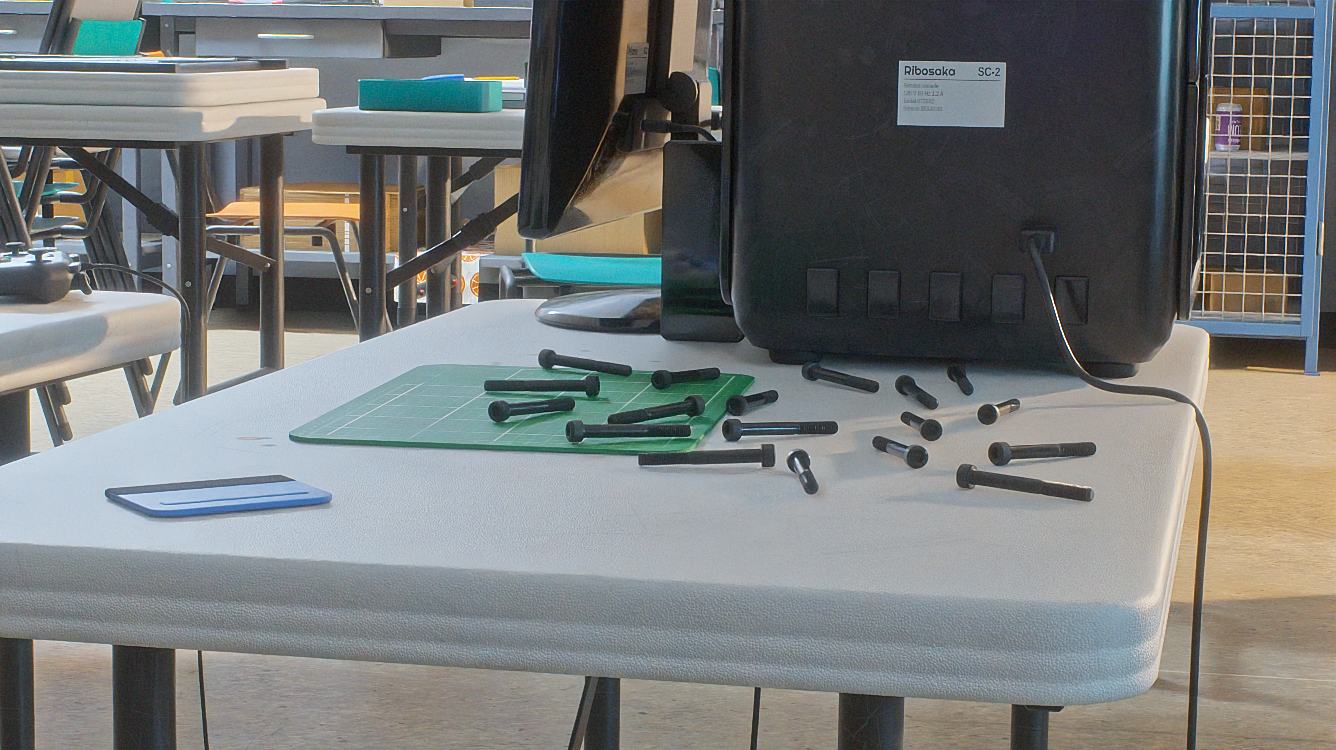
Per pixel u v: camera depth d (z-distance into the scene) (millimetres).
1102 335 1926
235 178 8081
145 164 8224
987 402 1820
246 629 1266
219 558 1267
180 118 3804
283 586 1258
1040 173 1918
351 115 3748
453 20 7301
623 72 2152
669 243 2137
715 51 7169
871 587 1215
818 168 1951
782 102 1951
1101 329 1925
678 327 2143
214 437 1620
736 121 1975
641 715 3462
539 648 1236
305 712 3452
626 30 2147
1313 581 4369
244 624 1265
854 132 1943
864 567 1260
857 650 1204
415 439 1602
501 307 2377
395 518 1366
